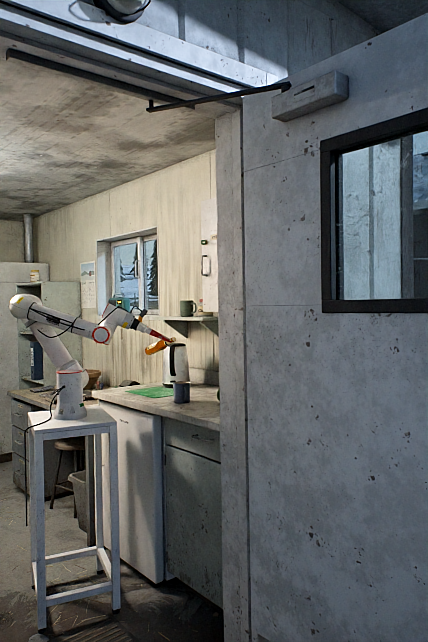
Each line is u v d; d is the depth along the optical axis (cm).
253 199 161.5
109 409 281.7
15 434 388.5
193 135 274.7
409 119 122.4
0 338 463.8
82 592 228.8
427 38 119.3
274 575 160.0
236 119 173.0
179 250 328.9
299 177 147.7
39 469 220.5
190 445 234.4
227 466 184.3
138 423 258.6
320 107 140.1
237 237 174.4
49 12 124.2
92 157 311.8
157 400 257.9
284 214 152.3
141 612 235.7
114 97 223.5
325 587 145.6
